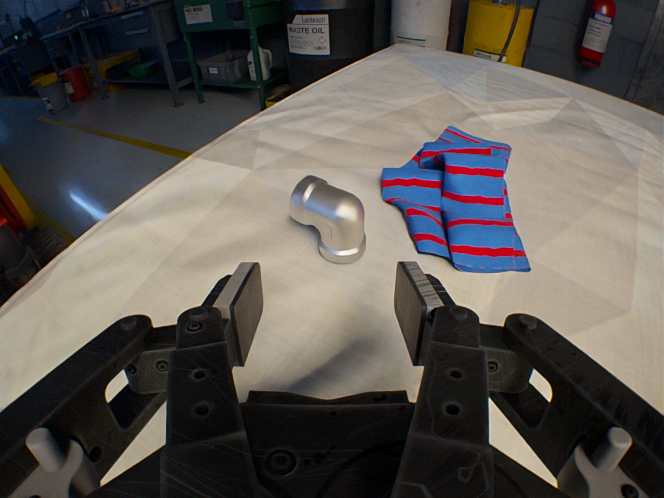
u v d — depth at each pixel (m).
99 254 0.240
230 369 0.057
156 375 0.078
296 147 0.337
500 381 0.078
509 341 0.076
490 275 0.209
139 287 0.214
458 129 0.348
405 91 0.450
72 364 0.061
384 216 0.254
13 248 0.444
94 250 0.244
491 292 0.200
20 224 0.826
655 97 1.335
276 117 0.396
